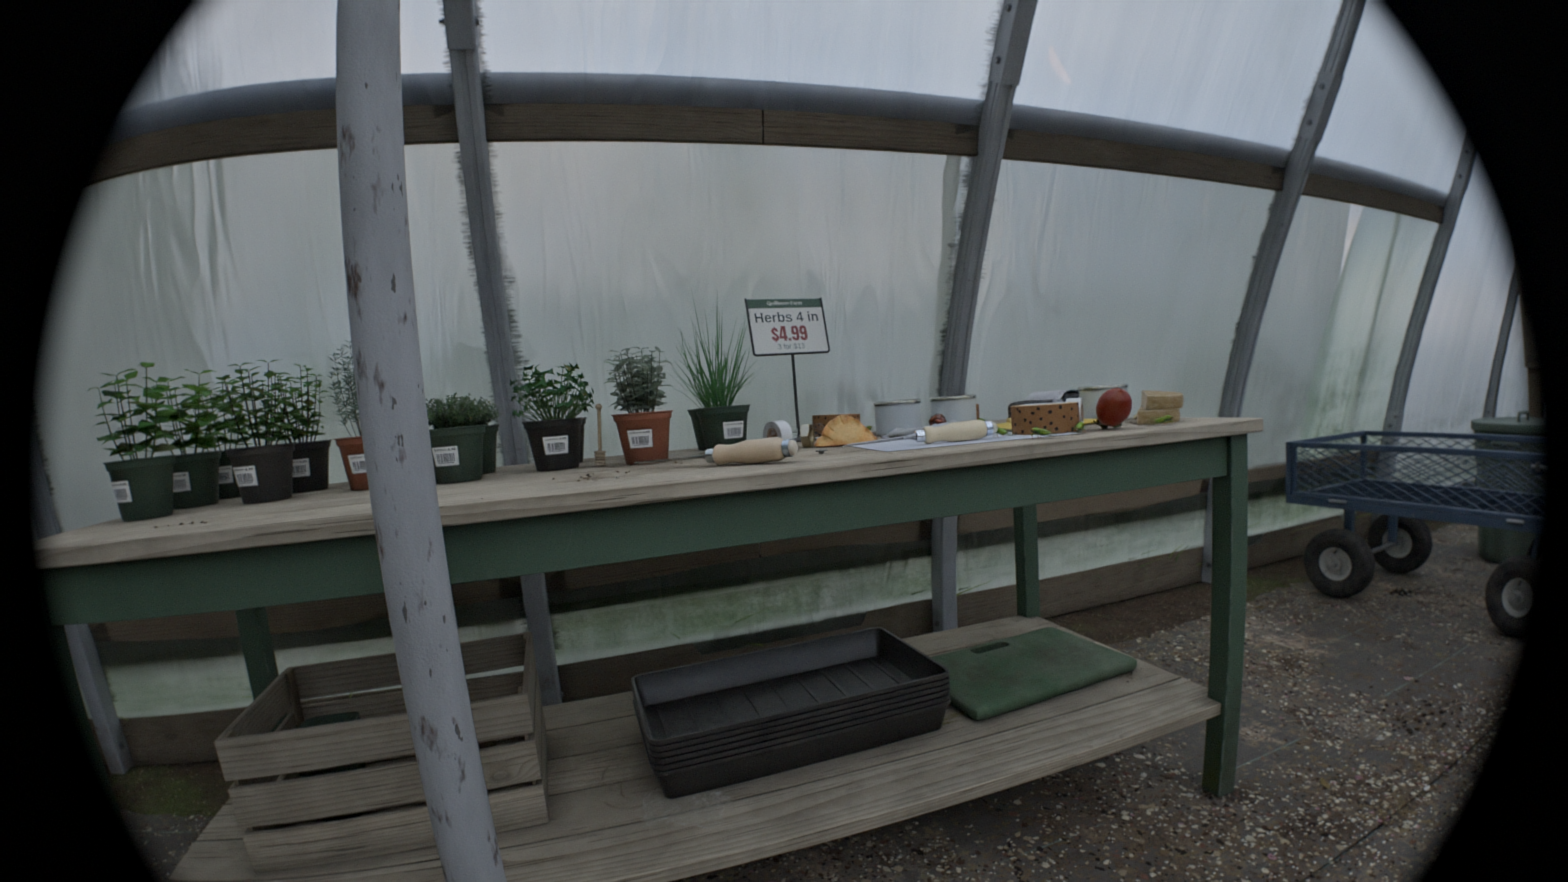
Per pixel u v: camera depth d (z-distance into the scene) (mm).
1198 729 1436
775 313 1458
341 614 1591
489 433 1186
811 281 1686
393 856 895
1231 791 1184
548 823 980
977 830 1184
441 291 1431
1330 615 1989
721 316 1655
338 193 1269
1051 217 1808
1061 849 1101
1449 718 1252
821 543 1962
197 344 1302
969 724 1203
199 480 965
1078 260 1902
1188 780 1249
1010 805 1250
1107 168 1771
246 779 856
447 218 1366
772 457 925
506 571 780
